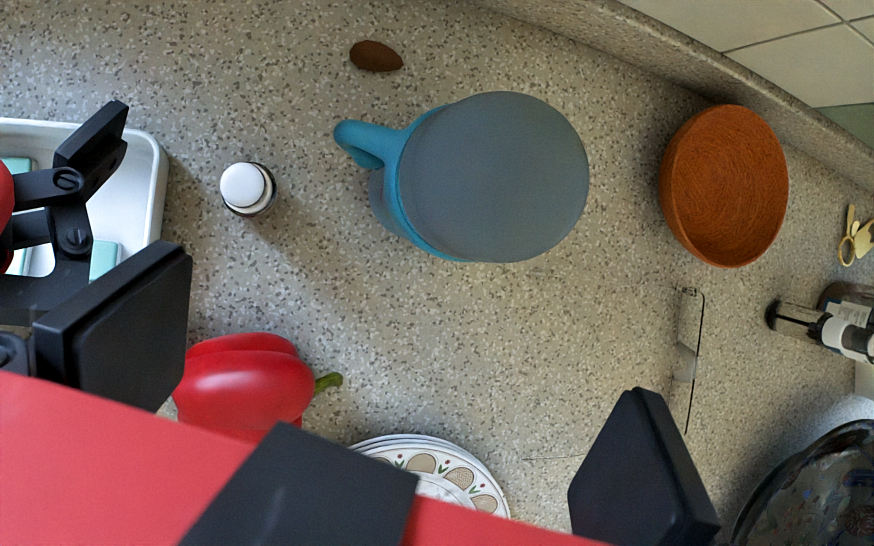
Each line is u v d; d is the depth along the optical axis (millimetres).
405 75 325
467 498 411
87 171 169
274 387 299
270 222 336
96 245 294
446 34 322
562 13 302
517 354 413
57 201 157
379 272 366
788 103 338
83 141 163
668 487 82
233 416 301
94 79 274
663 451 90
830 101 317
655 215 405
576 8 291
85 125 166
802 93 323
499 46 333
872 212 469
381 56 316
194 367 302
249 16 287
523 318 405
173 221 318
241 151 316
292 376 304
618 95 365
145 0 266
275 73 304
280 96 310
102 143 176
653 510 84
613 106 367
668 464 88
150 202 268
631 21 291
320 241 348
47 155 278
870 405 562
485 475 401
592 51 349
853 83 278
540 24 327
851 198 455
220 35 287
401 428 408
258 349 316
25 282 147
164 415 357
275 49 299
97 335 71
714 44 299
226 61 294
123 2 263
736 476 526
